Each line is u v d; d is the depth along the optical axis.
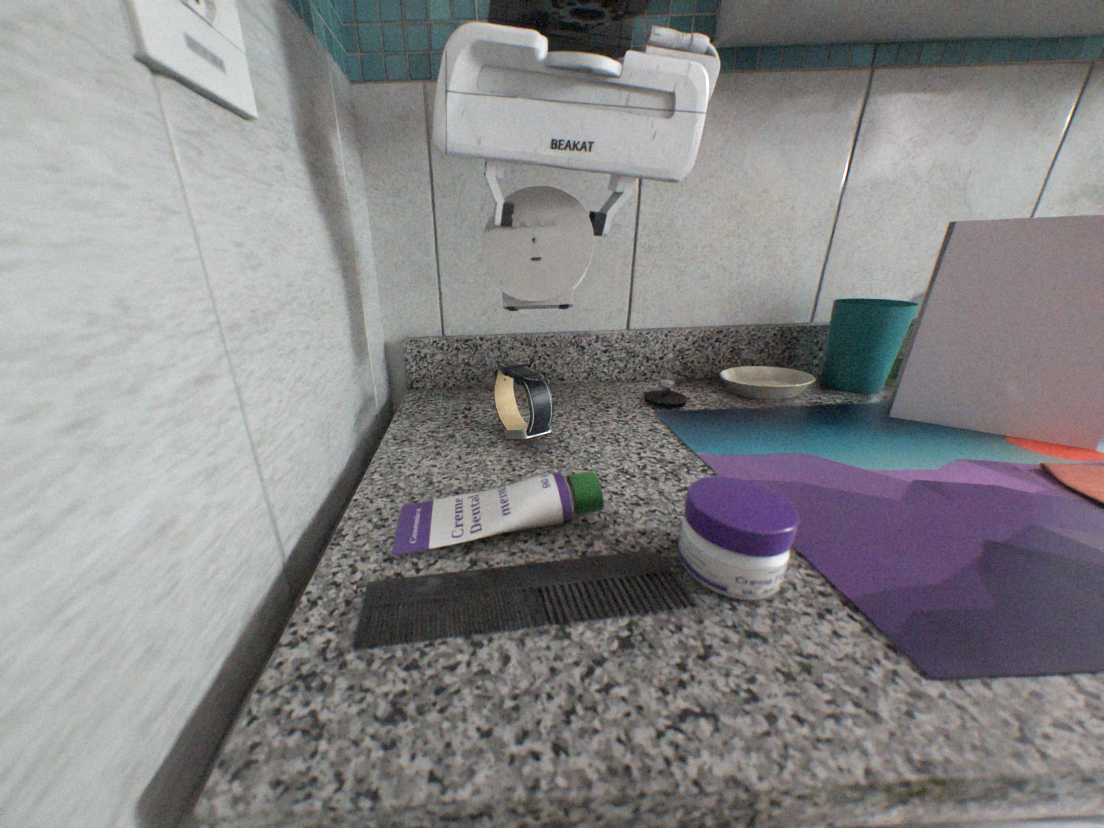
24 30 0.122
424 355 0.533
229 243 0.216
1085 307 0.323
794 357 0.546
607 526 0.271
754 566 0.203
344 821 0.142
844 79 0.453
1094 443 0.339
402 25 0.428
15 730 0.112
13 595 0.113
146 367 0.161
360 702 0.170
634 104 0.286
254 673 0.224
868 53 0.446
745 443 0.372
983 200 0.500
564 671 0.180
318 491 0.317
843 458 0.341
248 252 0.234
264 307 0.249
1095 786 0.145
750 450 0.359
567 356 0.538
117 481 0.146
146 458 0.159
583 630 0.199
